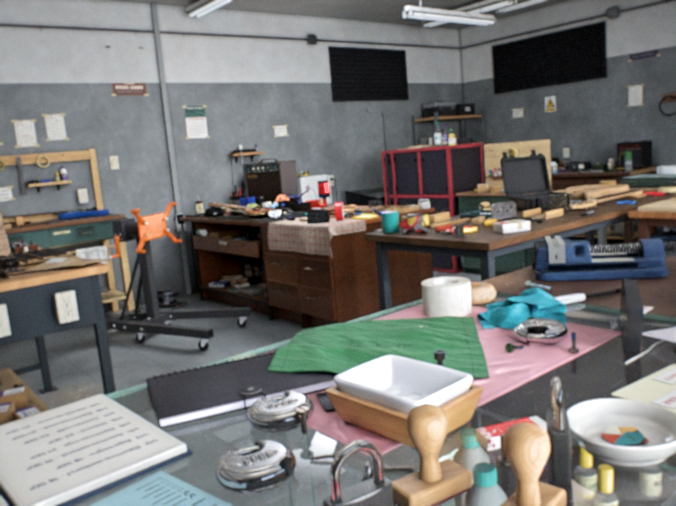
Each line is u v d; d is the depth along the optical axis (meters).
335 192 7.057
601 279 1.140
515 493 0.449
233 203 5.932
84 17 5.223
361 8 6.510
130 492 0.528
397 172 6.268
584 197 3.426
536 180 3.363
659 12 6.209
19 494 0.519
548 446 0.421
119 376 3.760
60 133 5.172
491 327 0.904
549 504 0.432
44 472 0.555
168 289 5.876
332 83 6.904
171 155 5.774
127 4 5.442
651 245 1.158
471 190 5.954
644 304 0.958
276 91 6.472
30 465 0.570
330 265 4.068
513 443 0.420
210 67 5.984
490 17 6.220
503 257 5.460
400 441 0.571
